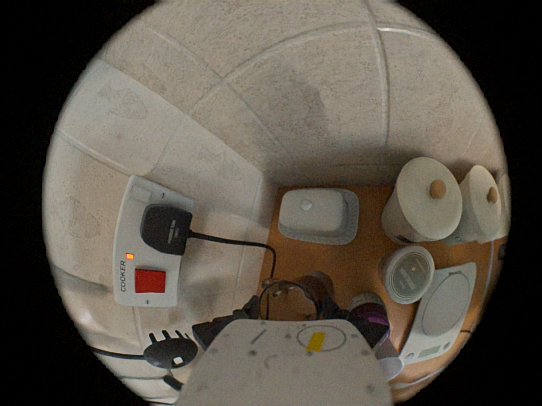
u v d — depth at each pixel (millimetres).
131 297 72
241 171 259
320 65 75
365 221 235
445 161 96
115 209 87
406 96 65
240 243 198
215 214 214
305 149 199
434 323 67
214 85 107
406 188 109
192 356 82
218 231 219
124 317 65
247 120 160
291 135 176
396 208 122
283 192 360
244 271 271
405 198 107
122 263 73
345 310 100
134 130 95
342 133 148
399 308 140
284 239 316
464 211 63
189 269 171
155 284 99
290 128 163
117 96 55
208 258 201
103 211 73
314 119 139
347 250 237
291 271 282
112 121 64
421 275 94
